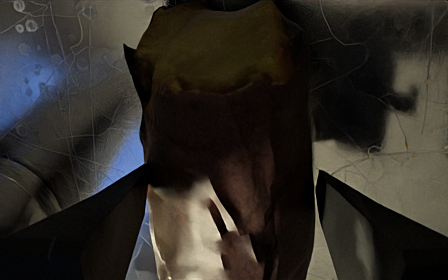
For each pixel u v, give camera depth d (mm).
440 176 227
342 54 210
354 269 169
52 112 241
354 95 217
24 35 226
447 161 224
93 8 216
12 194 235
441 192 231
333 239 188
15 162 254
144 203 200
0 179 238
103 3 215
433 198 233
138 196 188
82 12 218
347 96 218
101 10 216
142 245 267
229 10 209
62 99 237
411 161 226
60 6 218
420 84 211
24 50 229
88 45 224
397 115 218
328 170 234
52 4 218
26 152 253
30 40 226
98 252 148
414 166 227
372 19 202
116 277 169
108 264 159
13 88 238
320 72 215
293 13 206
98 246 147
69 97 236
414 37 203
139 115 235
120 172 250
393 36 204
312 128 226
